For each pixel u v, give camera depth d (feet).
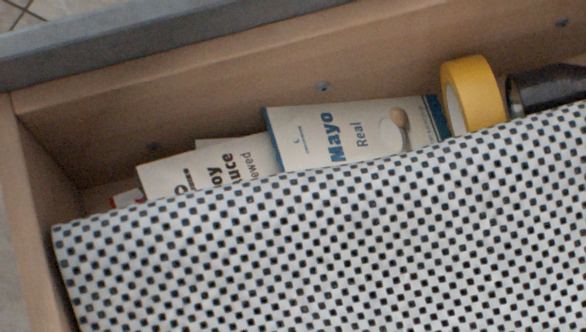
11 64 1.435
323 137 1.693
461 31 1.636
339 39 1.550
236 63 1.528
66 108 1.507
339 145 1.698
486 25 1.642
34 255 1.429
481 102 1.597
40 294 1.415
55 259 1.480
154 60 1.507
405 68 1.697
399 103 1.779
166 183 1.623
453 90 1.643
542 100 1.700
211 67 1.518
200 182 1.631
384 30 1.564
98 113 1.546
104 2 4.603
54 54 1.442
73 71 1.495
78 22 1.435
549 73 1.711
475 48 1.703
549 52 1.797
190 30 1.485
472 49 1.704
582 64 1.839
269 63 1.556
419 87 1.776
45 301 1.412
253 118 1.705
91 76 1.499
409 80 1.741
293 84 1.638
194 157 1.647
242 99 1.635
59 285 1.461
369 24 1.536
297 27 1.523
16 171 1.460
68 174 1.700
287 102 1.688
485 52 1.727
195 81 1.542
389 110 1.763
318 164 1.671
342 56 1.600
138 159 1.721
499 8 1.604
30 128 1.530
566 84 1.705
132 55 1.501
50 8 4.592
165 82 1.520
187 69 1.506
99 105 1.526
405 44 1.623
